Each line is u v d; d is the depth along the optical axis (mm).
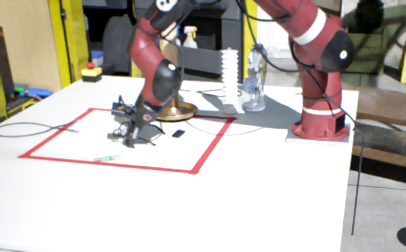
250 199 1560
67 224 1429
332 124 1921
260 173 1716
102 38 4421
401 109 3613
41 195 1574
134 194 1583
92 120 2142
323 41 1586
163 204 1530
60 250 1331
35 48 3332
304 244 1350
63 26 3322
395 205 3416
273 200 1556
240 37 3823
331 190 1614
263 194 1589
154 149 1884
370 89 4020
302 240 1367
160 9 1622
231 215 1477
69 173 1707
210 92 2485
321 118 1918
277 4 1479
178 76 1681
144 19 1648
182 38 4188
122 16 4457
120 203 1534
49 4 3328
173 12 1627
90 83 2602
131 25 4390
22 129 2049
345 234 3104
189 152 1863
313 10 1540
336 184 1650
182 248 1331
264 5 1503
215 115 2204
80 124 2101
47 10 3205
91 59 4070
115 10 4668
